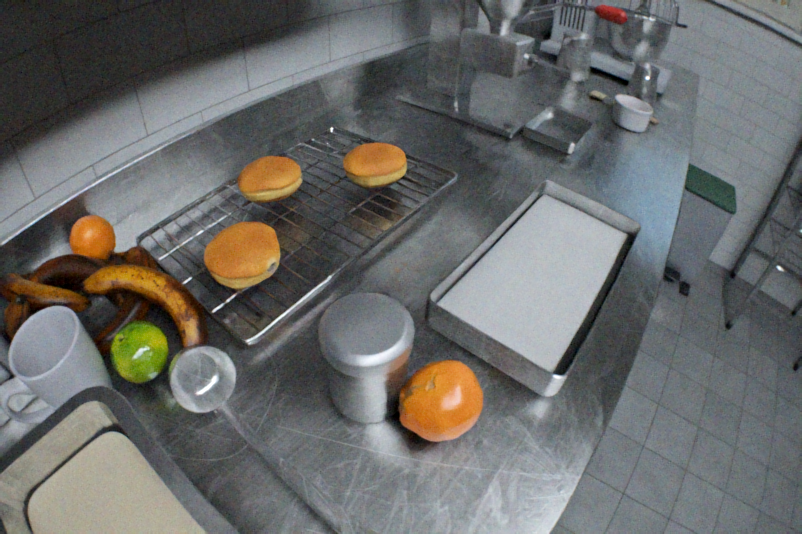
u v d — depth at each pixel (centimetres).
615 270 48.7
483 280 47.3
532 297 45.4
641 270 51.0
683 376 137.0
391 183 61.3
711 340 148.8
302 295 47.6
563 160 71.6
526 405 37.6
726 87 138.3
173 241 54.2
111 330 39.5
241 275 42.5
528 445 34.6
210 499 30.4
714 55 134.4
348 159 58.3
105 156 52.6
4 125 37.4
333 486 32.1
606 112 91.7
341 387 33.0
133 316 41.3
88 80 44.8
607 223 55.8
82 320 43.6
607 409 36.7
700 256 160.1
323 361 41.3
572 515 104.1
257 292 47.8
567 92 99.6
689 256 164.4
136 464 26.0
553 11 155.7
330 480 32.4
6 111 36.8
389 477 32.8
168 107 57.5
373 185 57.9
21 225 44.7
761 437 112.0
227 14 56.8
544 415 36.7
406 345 30.8
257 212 58.8
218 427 35.4
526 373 37.6
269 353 41.7
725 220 143.5
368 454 34.3
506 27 71.9
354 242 51.1
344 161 58.9
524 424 36.1
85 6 38.7
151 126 56.7
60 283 42.6
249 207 59.7
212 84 61.8
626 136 82.1
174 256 49.2
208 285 48.4
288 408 37.3
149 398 37.0
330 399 38.2
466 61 79.4
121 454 26.3
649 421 124.8
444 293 46.0
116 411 25.5
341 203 60.3
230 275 42.5
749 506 93.5
